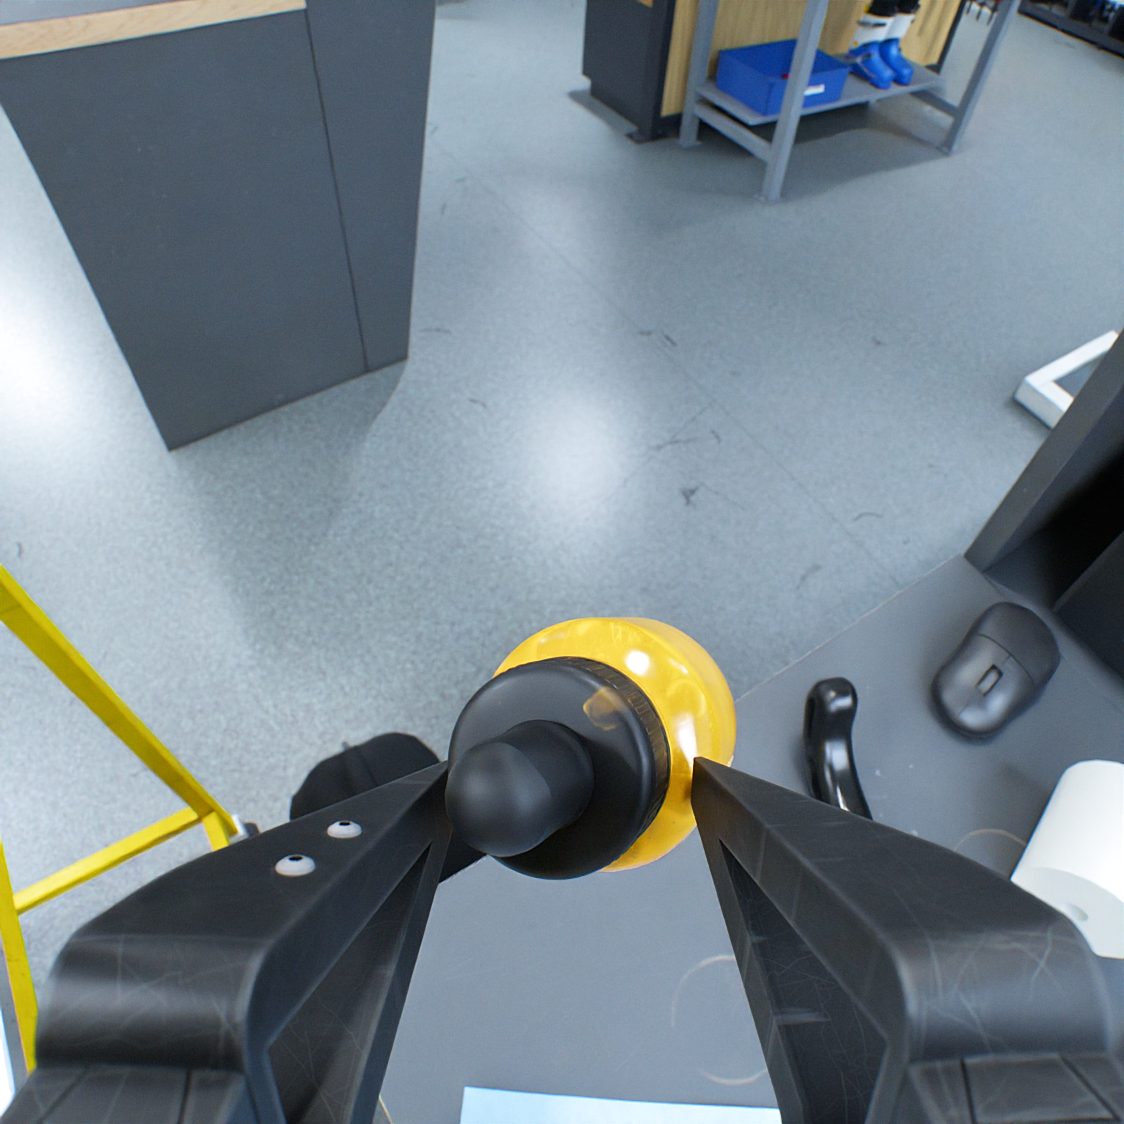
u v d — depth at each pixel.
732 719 0.171
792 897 0.092
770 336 2.114
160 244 1.392
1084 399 0.444
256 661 1.449
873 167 2.777
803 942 0.108
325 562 1.588
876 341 2.143
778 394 1.977
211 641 1.465
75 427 1.762
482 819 0.104
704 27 2.416
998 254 2.492
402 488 1.714
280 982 0.070
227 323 1.594
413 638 1.502
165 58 1.181
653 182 2.566
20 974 0.373
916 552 1.710
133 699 1.383
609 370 1.982
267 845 0.092
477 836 0.105
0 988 0.349
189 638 1.465
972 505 1.806
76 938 0.067
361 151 1.490
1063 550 0.591
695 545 1.677
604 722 0.124
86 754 1.316
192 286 1.489
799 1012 0.099
